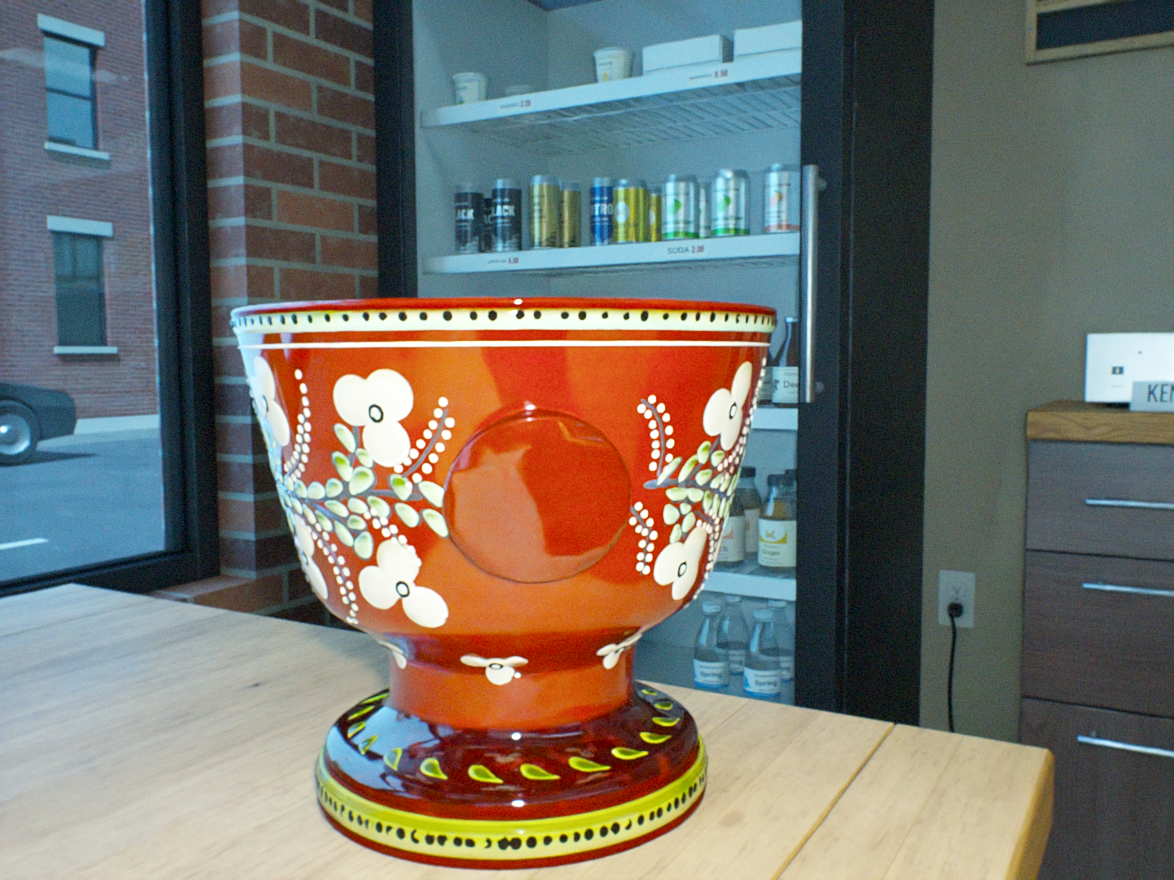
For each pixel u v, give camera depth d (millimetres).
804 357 1506
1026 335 2020
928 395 2121
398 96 1919
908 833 430
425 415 367
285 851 417
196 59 1818
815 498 1575
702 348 387
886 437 1790
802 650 1603
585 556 375
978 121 2036
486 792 406
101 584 1693
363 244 2072
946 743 529
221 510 1892
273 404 405
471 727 431
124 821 445
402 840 407
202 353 1851
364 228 2073
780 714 573
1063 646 1638
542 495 364
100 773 497
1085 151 1946
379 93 1941
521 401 363
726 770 496
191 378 1834
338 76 1995
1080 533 1614
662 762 436
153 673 654
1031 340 2016
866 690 1733
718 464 419
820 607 1583
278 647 712
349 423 378
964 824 438
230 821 444
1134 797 1603
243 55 1794
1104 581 1602
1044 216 1989
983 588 2094
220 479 1887
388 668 662
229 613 807
